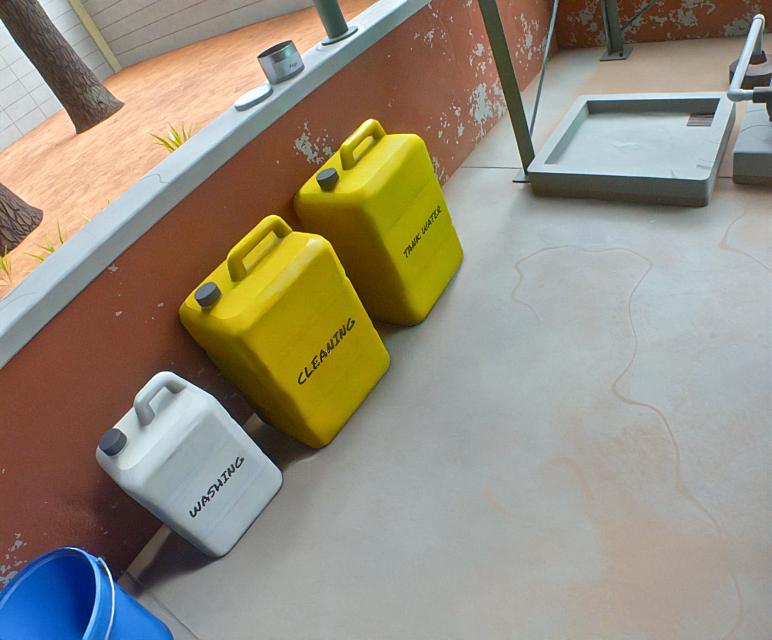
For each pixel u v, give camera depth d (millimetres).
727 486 835
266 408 1215
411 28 1578
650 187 1360
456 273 1487
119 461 956
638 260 1270
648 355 1076
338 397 1206
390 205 1217
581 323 1203
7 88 7207
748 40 1409
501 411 1121
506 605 844
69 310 994
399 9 1510
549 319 1248
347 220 1210
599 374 1092
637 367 1067
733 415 915
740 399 930
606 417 1018
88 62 7992
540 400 1104
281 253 1097
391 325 1435
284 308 1045
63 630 978
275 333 1041
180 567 1128
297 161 1352
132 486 926
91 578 974
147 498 944
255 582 1041
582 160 1586
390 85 1555
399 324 1427
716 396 954
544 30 2214
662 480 889
